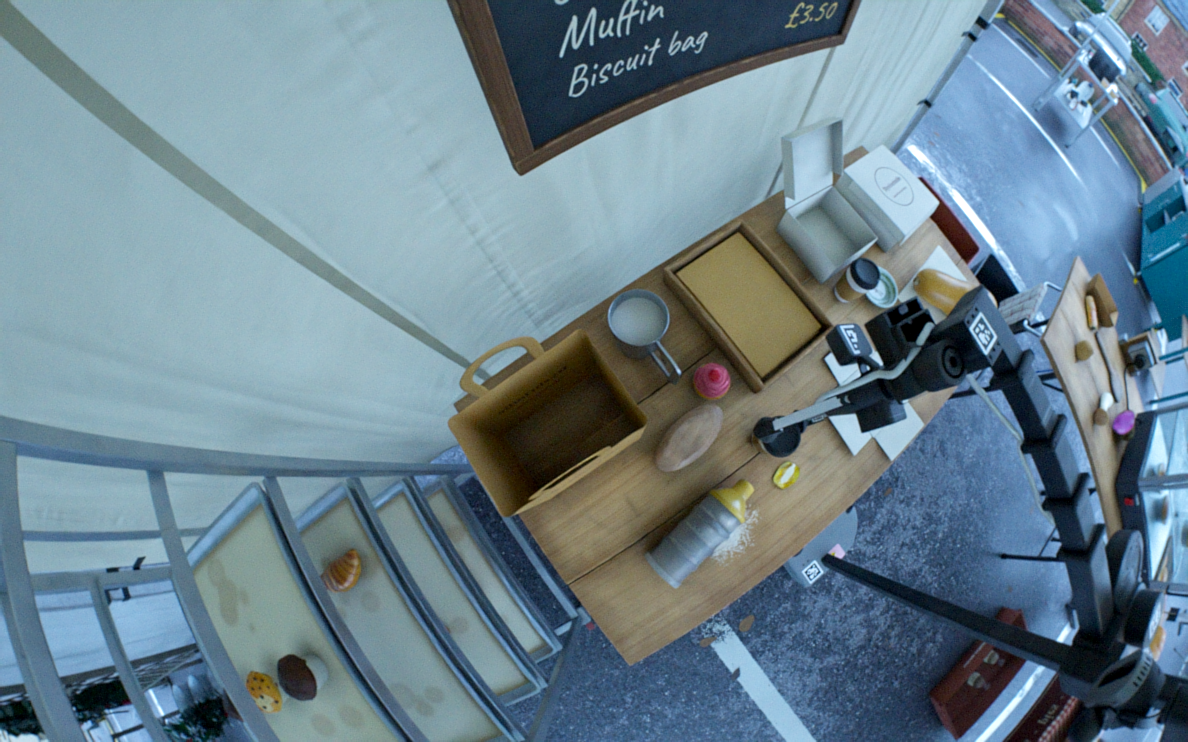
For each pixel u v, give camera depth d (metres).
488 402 0.514
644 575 0.643
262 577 0.431
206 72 0.141
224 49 0.138
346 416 0.684
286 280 0.374
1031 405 0.239
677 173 0.692
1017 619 0.971
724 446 0.676
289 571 0.430
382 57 0.239
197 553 0.441
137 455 0.229
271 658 0.402
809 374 0.686
